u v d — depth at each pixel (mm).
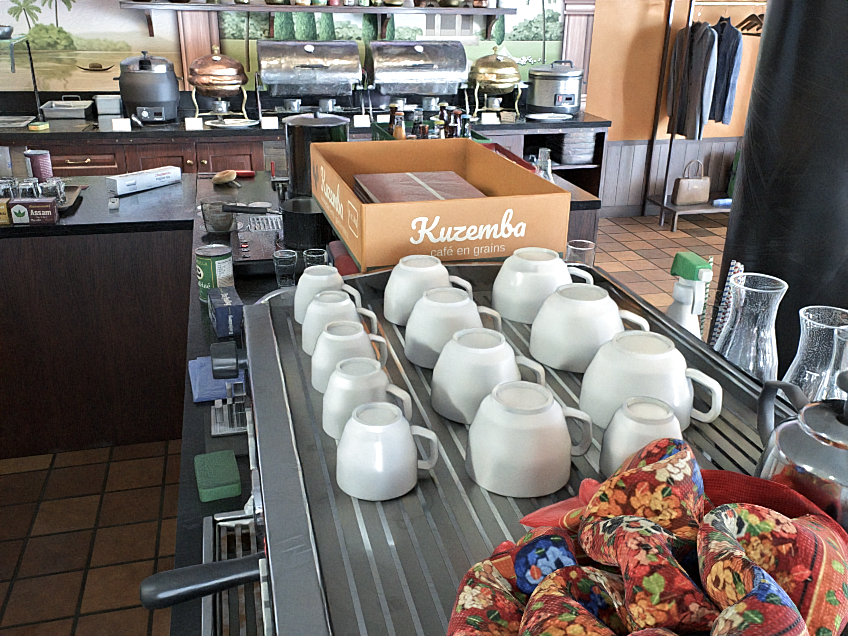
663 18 5909
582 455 634
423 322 780
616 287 953
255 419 680
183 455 1403
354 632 466
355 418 584
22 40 4624
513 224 994
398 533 550
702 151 6397
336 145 1295
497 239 996
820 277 1280
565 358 783
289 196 2655
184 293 2969
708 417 683
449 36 5573
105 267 2864
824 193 1238
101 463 3023
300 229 2290
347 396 647
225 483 1278
